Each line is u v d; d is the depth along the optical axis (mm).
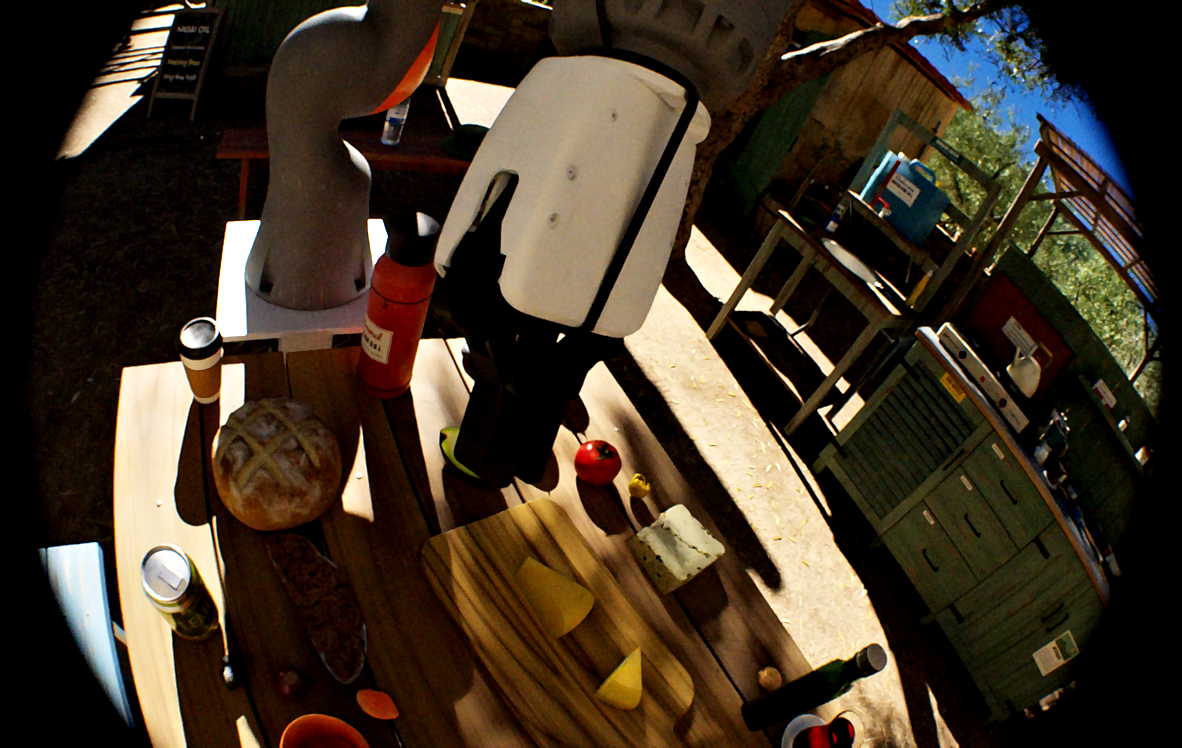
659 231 221
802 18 3984
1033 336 1691
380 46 531
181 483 467
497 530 607
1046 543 1334
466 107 4298
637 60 183
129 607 332
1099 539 1275
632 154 185
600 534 684
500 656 491
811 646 1560
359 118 3307
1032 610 1344
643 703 504
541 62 178
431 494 625
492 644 498
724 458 2129
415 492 630
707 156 3024
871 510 2033
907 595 1929
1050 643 1233
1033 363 1526
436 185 2894
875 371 2131
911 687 1532
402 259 563
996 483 1544
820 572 1848
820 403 2424
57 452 888
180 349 483
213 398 557
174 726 277
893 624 1766
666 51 176
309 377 667
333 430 627
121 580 345
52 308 1143
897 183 2005
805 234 2218
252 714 338
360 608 481
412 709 423
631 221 193
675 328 2733
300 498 478
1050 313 1640
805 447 2429
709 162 3084
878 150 2242
